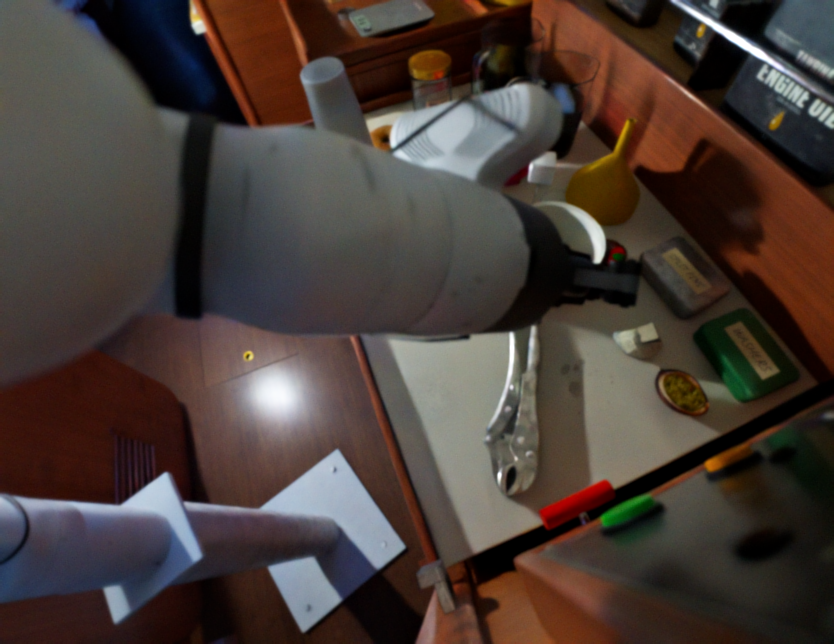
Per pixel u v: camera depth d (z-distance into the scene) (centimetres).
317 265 10.3
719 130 48.5
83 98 5.0
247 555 66.8
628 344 50.0
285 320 11.4
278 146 10.6
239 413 142.5
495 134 15.7
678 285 52.3
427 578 29.0
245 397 145.3
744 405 47.1
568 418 48.5
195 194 10.5
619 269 21.1
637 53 56.0
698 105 49.9
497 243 15.2
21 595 32.1
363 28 77.2
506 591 32.9
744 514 10.2
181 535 49.8
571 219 54.0
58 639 68.5
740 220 50.4
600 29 60.6
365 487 127.3
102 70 5.4
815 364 46.9
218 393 146.8
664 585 8.1
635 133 62.6
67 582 35.9
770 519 8.9
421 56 70.2
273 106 140.6
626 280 20.7
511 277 16.3
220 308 12.6
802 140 42.8
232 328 160.0
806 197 41.4
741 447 17.5
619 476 44.8
